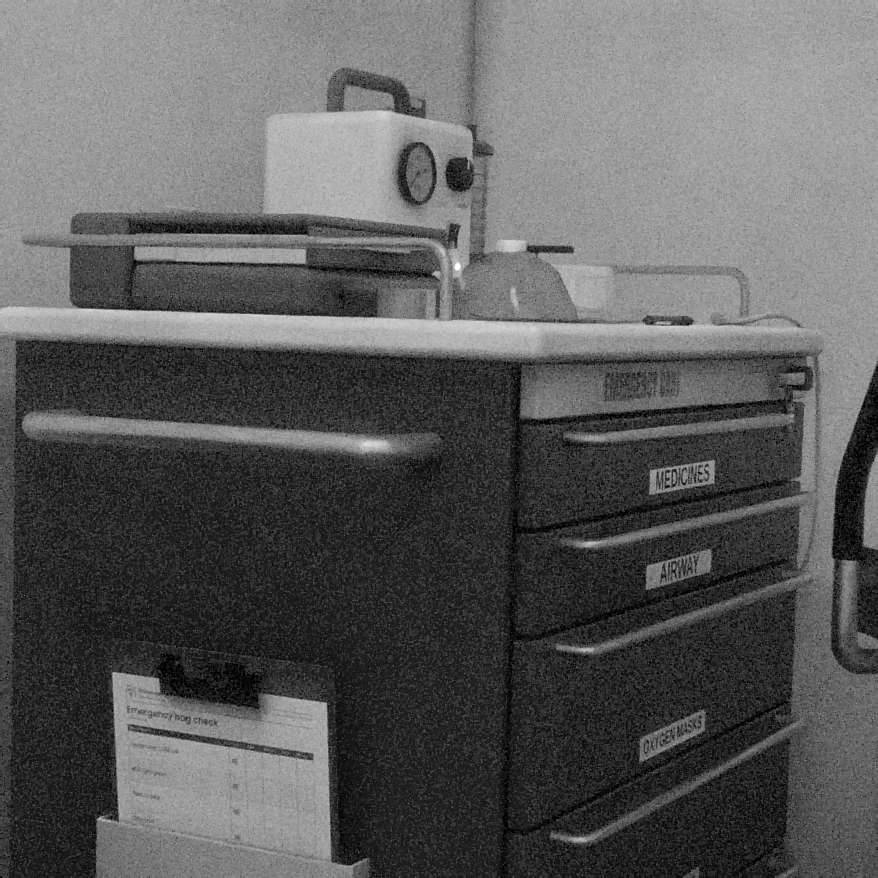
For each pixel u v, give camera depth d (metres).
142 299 1.693
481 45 2.595
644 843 1.739
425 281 1.742
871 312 2.357
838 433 2.384
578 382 1.555
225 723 1.592
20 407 1.727
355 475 1.562
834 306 2.379
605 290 1.994
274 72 2.186
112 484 1.682
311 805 1.562
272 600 1.607
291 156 1.987
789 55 2.392
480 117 2.601
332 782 1.549
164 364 1.648
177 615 1.655
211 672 1.573
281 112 2.203
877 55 2.339
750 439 1.922
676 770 1.798
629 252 2.507
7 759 1.857
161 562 1.660
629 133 2.499
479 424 1.505
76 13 1.881
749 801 1.985
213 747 1.602
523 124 2.571
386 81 2.051
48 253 1.866
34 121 1.837
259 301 1.641
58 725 1.724
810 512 2.406
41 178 1.850
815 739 2.417
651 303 2.495
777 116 2.403
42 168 1.851
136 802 1.651
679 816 1.812
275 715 1.566
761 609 1.983
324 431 1.574
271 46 2.178
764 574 1.984
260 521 1.609
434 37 2.502
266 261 1.641
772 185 2.410
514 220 2.584
